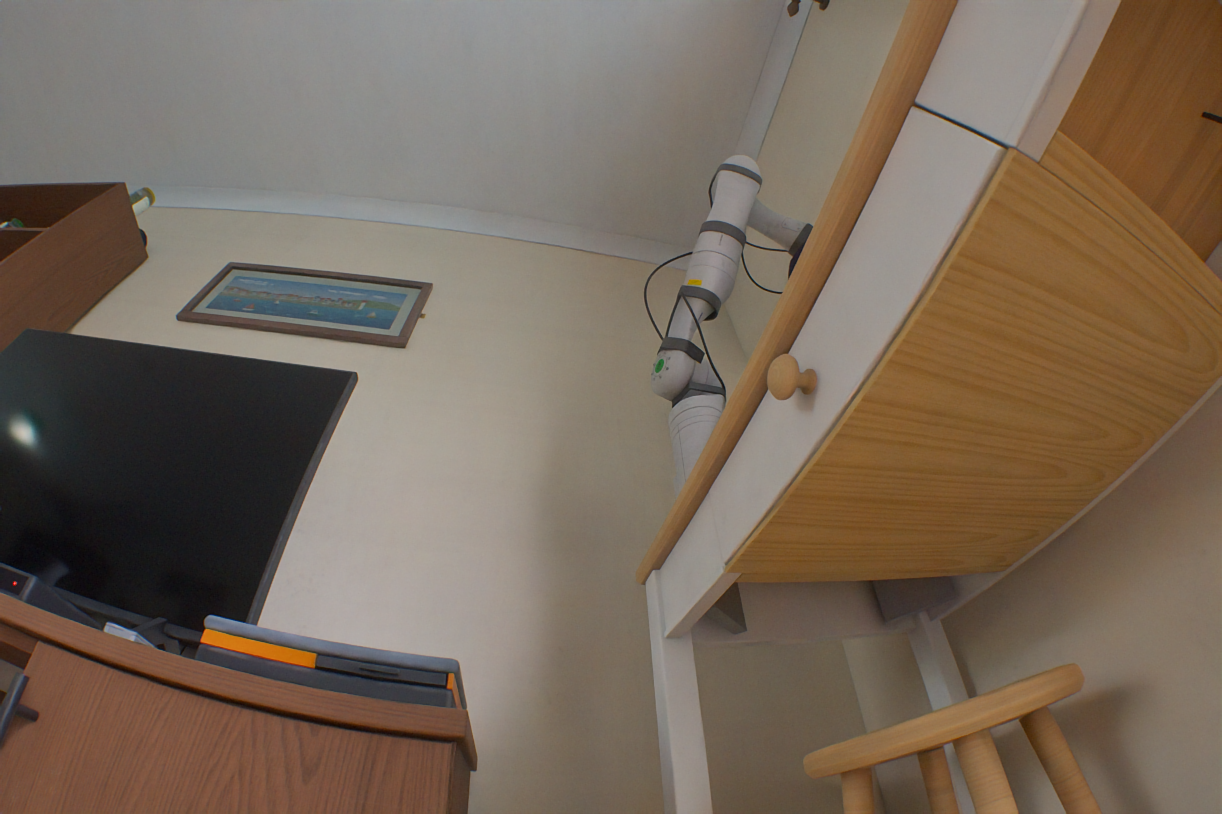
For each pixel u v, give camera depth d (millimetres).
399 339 1298
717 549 471
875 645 844
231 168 1622
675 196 1895
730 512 451
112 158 1460
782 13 1378
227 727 297
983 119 190
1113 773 340
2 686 430
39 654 261
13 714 201
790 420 366
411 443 1083
